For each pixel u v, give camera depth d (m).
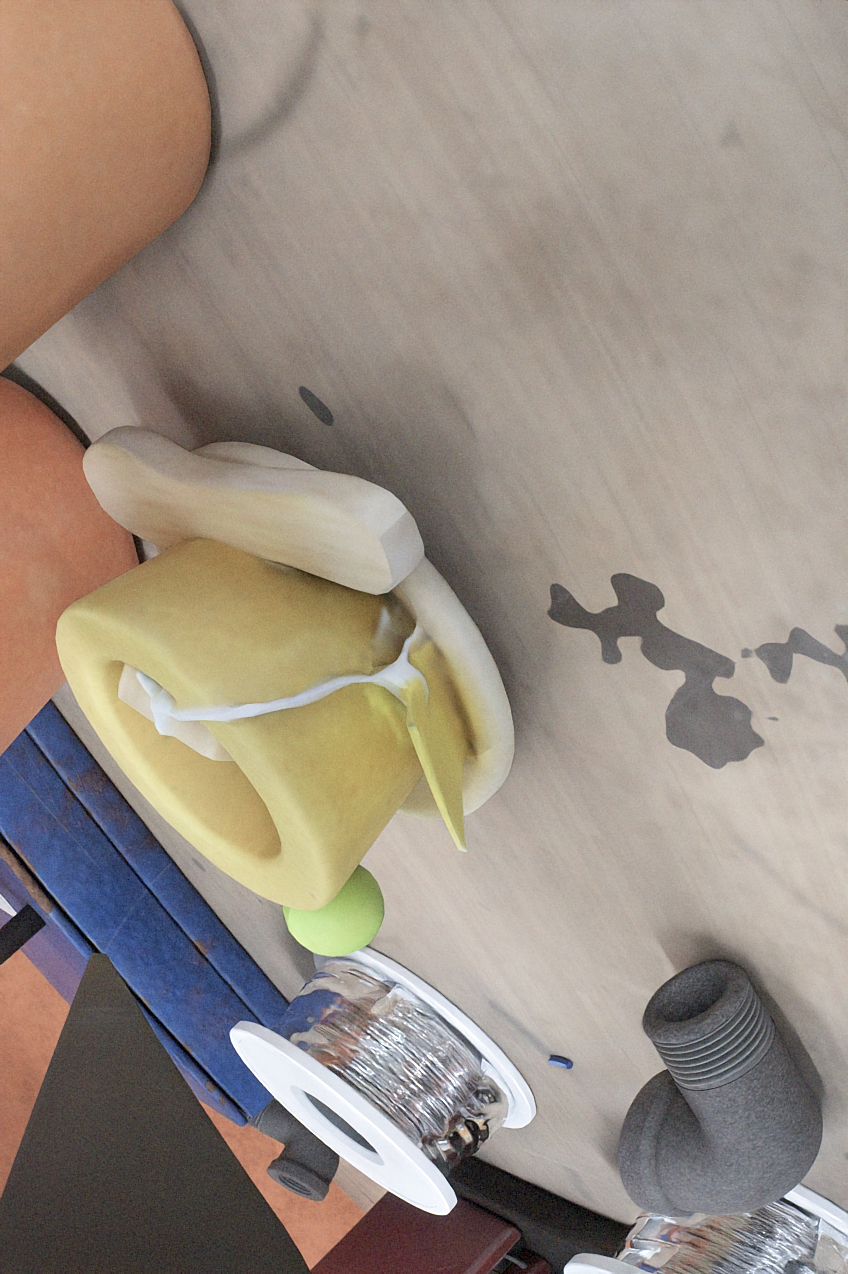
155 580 0.149
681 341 0.105
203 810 0.175
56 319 0.126
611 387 0.115
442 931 0.239
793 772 0.132
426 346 0.129
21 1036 0.521
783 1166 0.162
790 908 0.149
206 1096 0.361
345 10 0.103
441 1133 0.260
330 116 0.115
